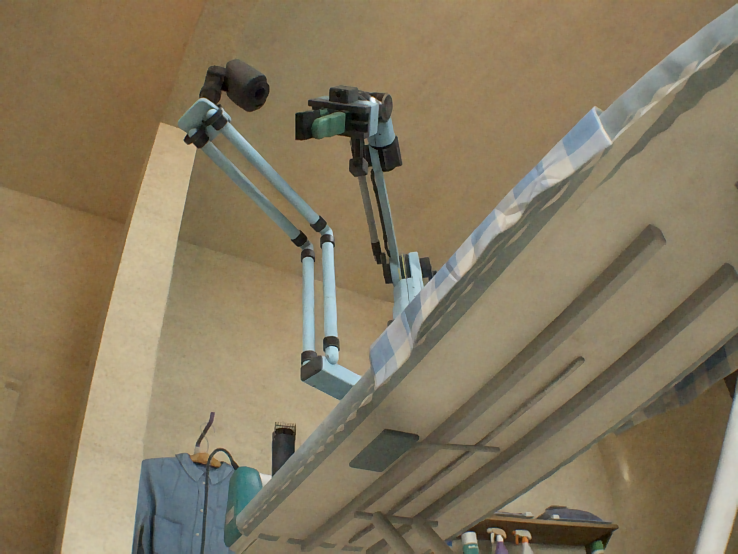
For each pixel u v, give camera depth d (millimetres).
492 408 764
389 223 1201
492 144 2865
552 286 609
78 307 2657
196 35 2026
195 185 2947
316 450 819
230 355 2879
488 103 2706
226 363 2841
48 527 2000
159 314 1727
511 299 619
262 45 2459
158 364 2671
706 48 433
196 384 2697
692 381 765
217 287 3104
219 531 1920
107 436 1426
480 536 2766
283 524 998
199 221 3108
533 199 540
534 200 539
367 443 808
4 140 2670
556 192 527
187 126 933
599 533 2922
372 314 3475
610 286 587
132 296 1723
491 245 575
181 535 1867
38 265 2689
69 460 2113
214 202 3028
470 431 802
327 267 982
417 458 809
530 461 880
